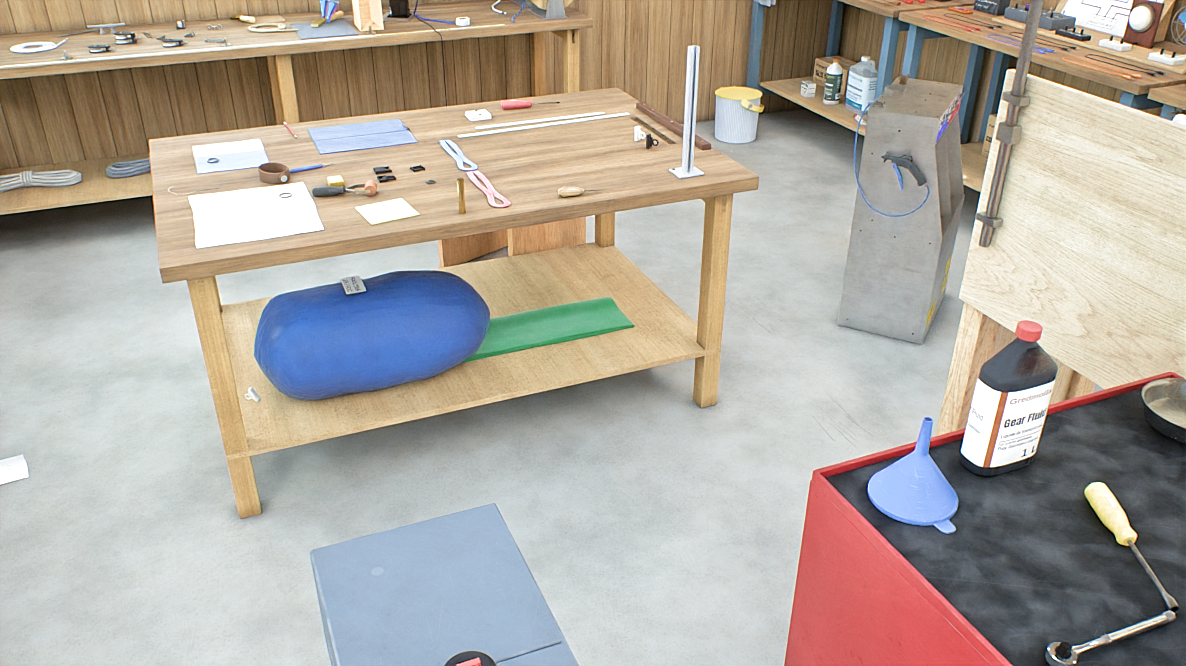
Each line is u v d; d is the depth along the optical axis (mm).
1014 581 1169
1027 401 1292
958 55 5032
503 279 3527
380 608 1009
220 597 2458
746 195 4847
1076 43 3887
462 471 2909
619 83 5564
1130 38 3842
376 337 2731
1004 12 4358
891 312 3575
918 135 3253
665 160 2921
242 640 2336
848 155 5370
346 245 2416
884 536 1237
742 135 5517
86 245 4290
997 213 2001
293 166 2859
